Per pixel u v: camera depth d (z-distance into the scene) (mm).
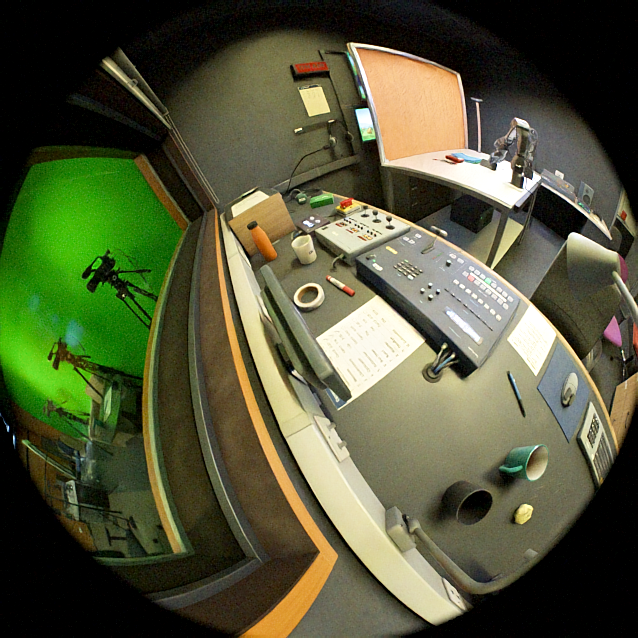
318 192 1205
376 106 710
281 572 57
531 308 353
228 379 256
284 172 1268
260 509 136
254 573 54
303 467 213
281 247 934
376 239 669
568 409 140
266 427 252
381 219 768
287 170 1266
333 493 180
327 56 543
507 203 471
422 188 1492
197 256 563
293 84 719
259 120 874
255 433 198
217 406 234
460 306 414
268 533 114
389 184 1149
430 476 263
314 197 1131
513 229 1118
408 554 98
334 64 624
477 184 605
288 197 1437
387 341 487
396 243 631
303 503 170
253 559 76
